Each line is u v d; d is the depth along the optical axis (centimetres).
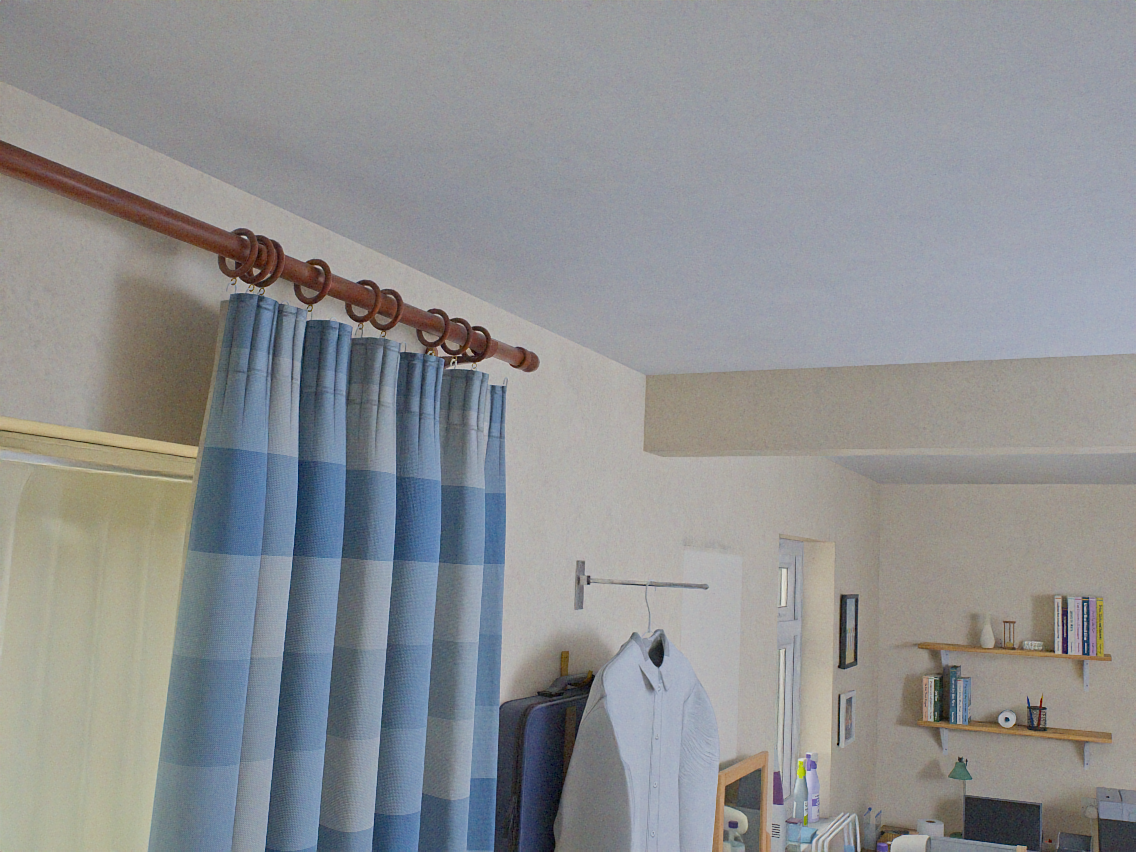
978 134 101.0
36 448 115.2
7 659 102.1
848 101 95.5
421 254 151.5
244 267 111.6
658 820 193.8
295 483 114.2
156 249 115.2
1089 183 111.7
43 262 102.3
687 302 172.0
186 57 92.5
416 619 134.7
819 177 114.5
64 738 106.4
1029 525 461.0
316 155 114.9
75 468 119.7
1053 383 198.8
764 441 224.5
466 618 145.0
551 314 184.9
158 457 130.0
